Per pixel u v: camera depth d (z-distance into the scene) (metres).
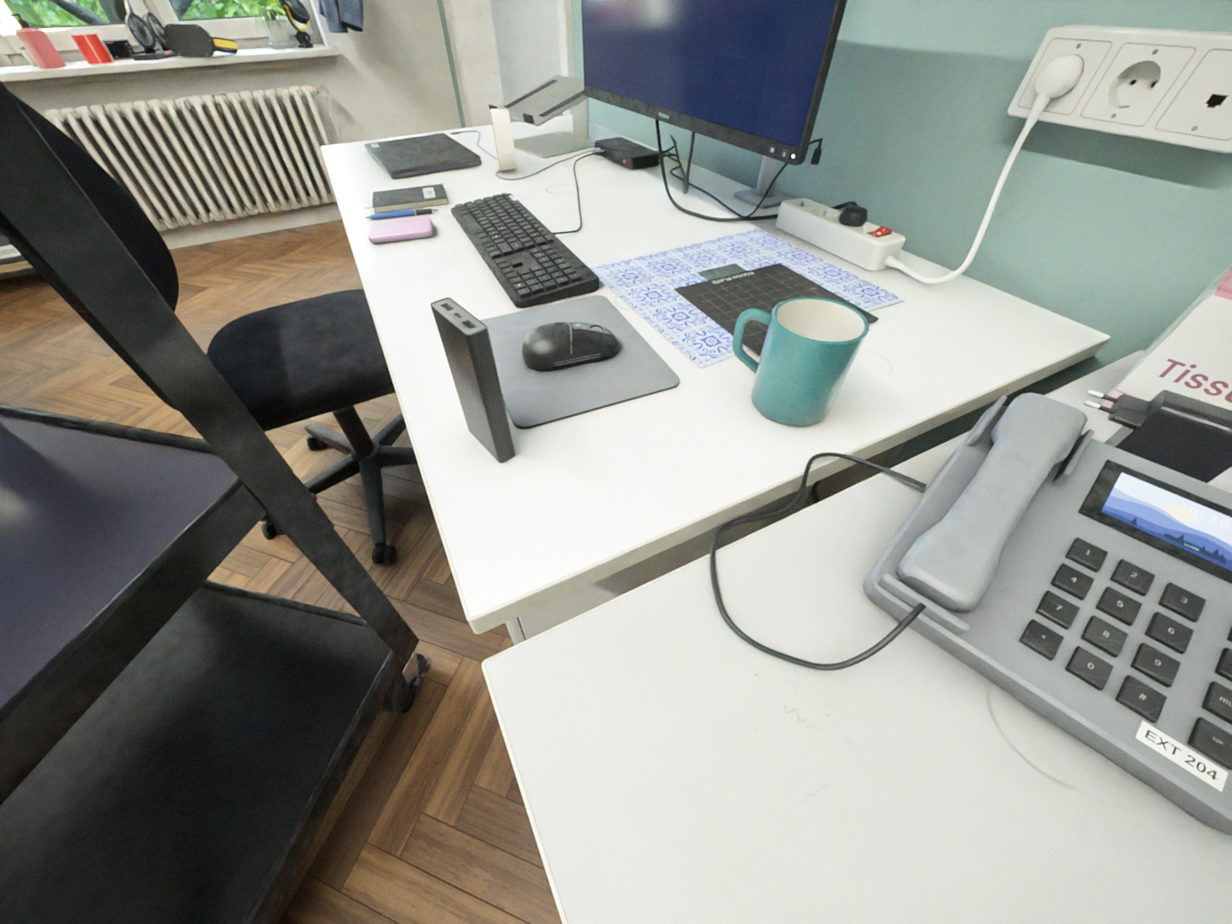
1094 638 0.265
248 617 0.895
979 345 0.538
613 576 0.663
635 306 0.616
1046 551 0.299
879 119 0.734
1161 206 0.505
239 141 2.464
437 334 0.581
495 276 0.676
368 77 2.624
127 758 0.732
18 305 2.267
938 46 0.634
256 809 0.683
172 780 0.710
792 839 0.234
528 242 0.724
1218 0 0.431
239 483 0.483
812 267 0.687
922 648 0.299
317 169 2.692
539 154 1.165
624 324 0.580
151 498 0.481
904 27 0.662
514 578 0.341
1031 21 0.546
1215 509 0.293
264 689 0.801
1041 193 0.591
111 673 0.391
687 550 0.719
